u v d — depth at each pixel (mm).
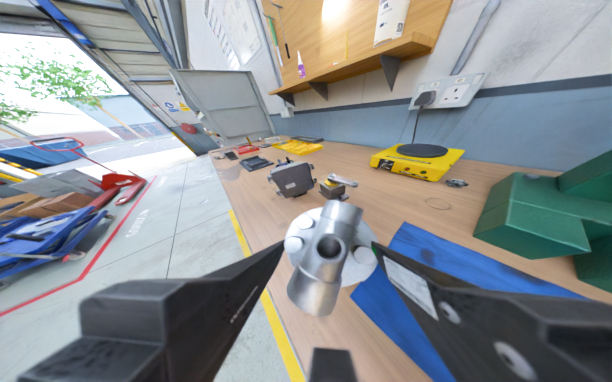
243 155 812
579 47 230
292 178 292
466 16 284
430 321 52
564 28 229
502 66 291
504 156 372
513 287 150
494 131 356
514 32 260
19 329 764
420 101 378
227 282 53
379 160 406
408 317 140
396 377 112
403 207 279
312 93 724
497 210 203
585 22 217
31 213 1663
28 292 951
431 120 436
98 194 2237
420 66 377
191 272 936
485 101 336
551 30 237
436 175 315
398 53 339
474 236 204
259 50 808
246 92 1074
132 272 990
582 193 184
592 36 219
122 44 2518
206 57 1495
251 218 306
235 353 591
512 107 314
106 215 1575
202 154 4273
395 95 463
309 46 551
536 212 174
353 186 258
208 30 1088
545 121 296
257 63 902
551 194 198
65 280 998
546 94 276
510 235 169
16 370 625
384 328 135
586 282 146
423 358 118
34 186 1805
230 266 65
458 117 387
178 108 3396
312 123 889
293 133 1167
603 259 145
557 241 142
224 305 51
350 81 541
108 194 2175
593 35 218
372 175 412
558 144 302
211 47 1246
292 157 663
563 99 267
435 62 354
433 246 201
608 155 178
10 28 1906
